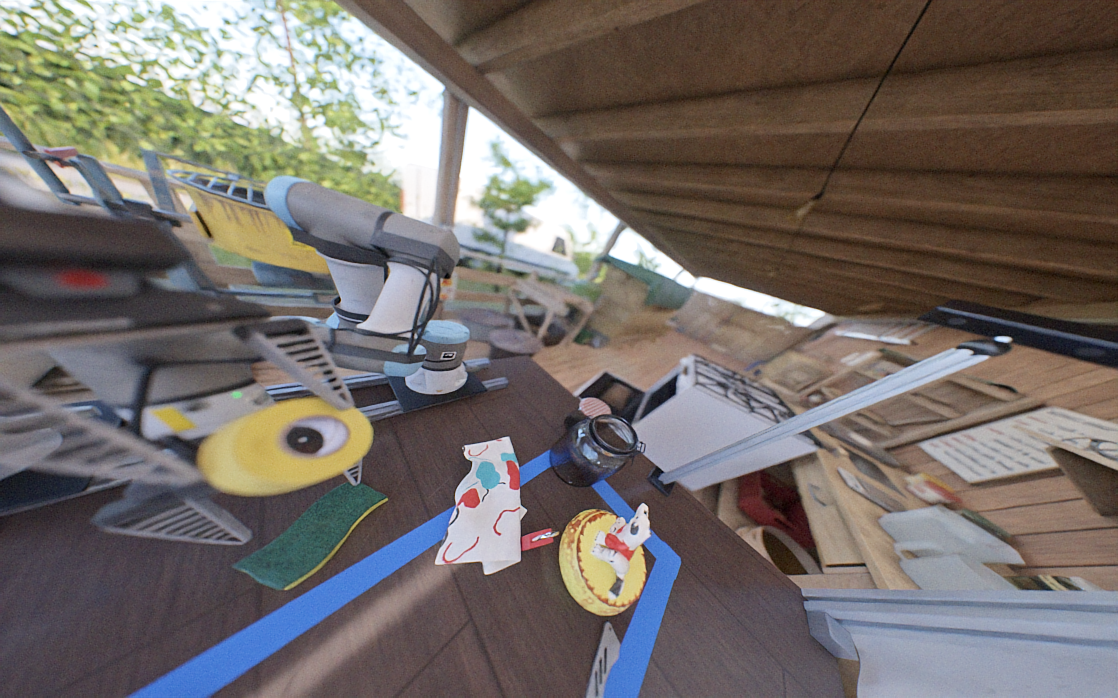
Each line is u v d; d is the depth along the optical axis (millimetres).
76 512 223
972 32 590
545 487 411
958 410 1385
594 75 1126
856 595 349
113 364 143
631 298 3112
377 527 287
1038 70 596
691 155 1483
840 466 1019
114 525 160
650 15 693
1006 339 217
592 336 3094
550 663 240
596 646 262
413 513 312
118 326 113
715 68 897
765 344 6334
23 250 75
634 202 2427
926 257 1683
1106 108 558
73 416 98
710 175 1523
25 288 93
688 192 2006
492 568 285
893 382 264
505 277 2370
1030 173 880
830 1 621
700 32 795
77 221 82
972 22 574
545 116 1614
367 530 282
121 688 165
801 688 290
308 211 228
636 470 522
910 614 298
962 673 278
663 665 266
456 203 1596
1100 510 743
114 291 110
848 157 1090
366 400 443
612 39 923
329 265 284
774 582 400
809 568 997
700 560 390
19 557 194
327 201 229
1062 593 243
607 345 3532
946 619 278
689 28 795
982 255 1278
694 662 277
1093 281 1344
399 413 437
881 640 340
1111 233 1010
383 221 245
